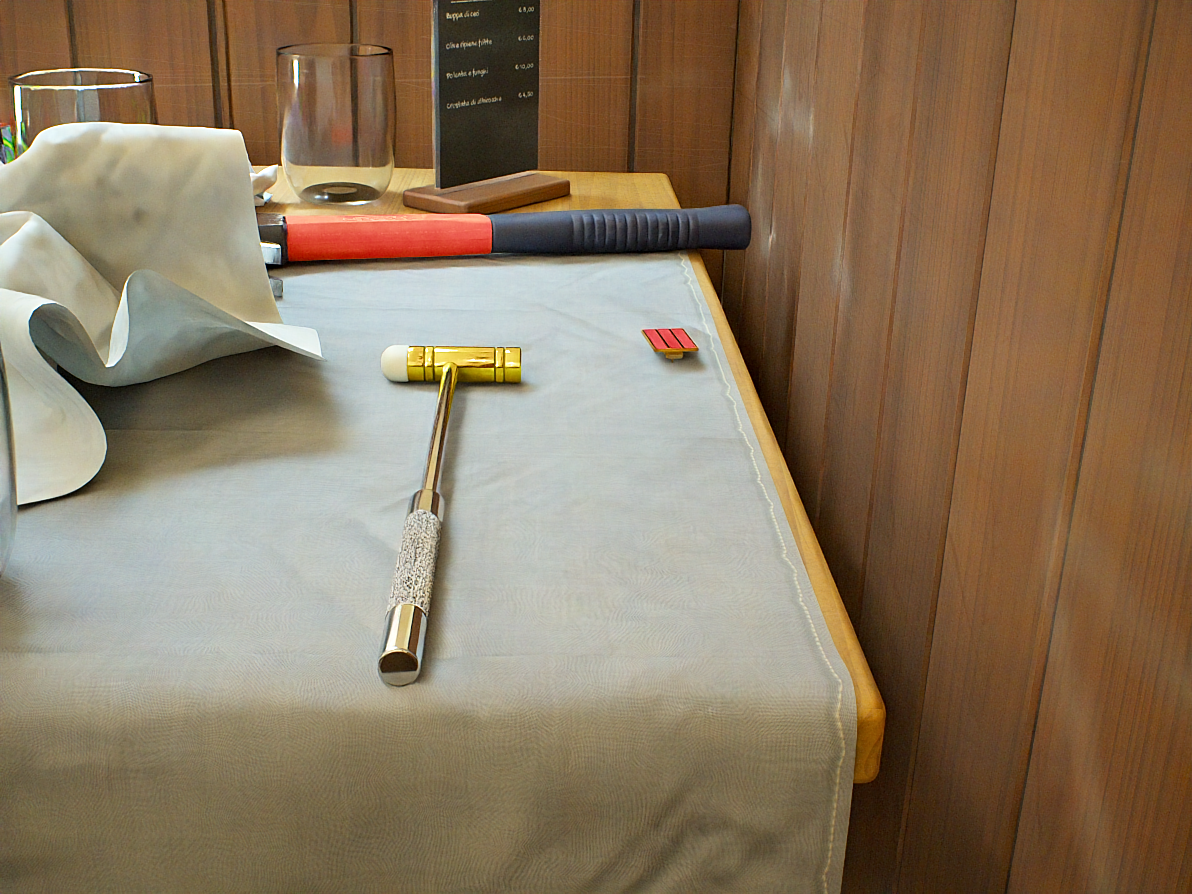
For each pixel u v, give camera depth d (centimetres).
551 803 39.2
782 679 39.6
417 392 61.3
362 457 54.4
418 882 40.3
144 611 42.8
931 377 55.3
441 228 80.7
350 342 67.5
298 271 79.0
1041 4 43.5
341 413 58.7
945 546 53.2
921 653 56.2
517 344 67.9
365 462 54.0
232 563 45.9
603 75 111.0
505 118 96.3
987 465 48.3
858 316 68.1
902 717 59.0
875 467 64.7
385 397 60.6
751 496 52.0
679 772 39.0
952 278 52.6
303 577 45.1
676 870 40.2
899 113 60.7
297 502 50.4
